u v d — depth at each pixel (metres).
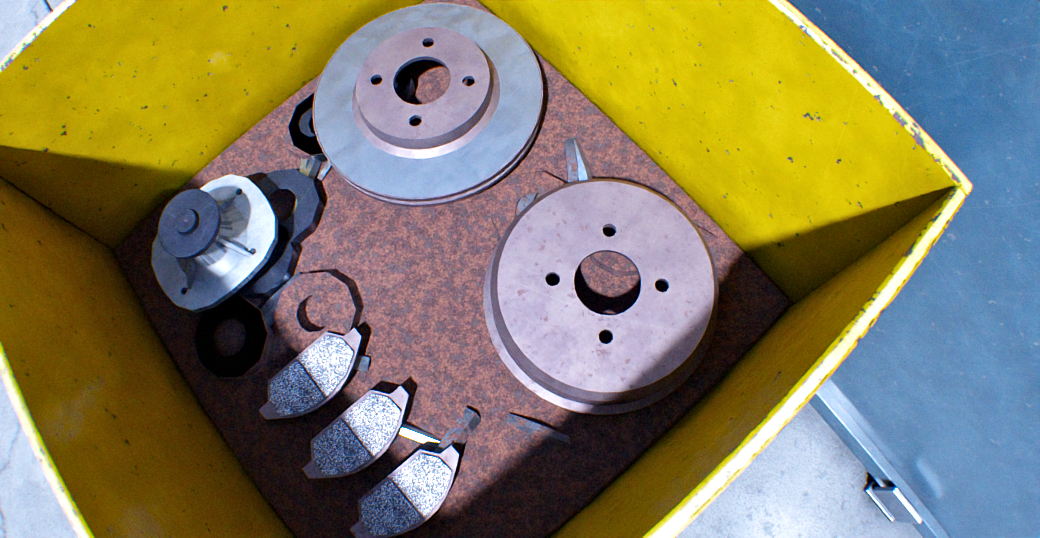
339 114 0.697
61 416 0.367
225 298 0.630
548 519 0.612
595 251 0.611
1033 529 0.596
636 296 0.675
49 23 0.423
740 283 0.677
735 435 0.352
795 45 0.417
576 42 0.676
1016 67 0.326
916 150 0.381
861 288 0.394
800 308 0.589
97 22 0.465
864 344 0.730
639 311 0.594
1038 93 0.322
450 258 0.690
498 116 0.691
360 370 0.657
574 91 0.746
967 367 0.570
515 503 0.618
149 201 0.699
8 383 0.334
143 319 0.660
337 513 0.615
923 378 0.657
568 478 0.624
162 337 0.669
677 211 0.621
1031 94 0.328
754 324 0.664
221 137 0.719
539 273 0.606
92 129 0.550
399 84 0.731
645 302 0.596
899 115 0.378
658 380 0.576
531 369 0.587
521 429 0.635
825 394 0.895
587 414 0.642
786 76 0.448
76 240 0.605
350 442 0.608
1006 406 0.541
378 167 0.677
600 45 0.641
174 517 0.423
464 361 0.659
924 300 0.576
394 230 0.700
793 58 0.428
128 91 0.555
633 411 0.642
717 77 0.522
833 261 0.557
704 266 0.605
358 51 0.721
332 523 0.612
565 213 0.622
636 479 0.516
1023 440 0.540
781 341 0.516
